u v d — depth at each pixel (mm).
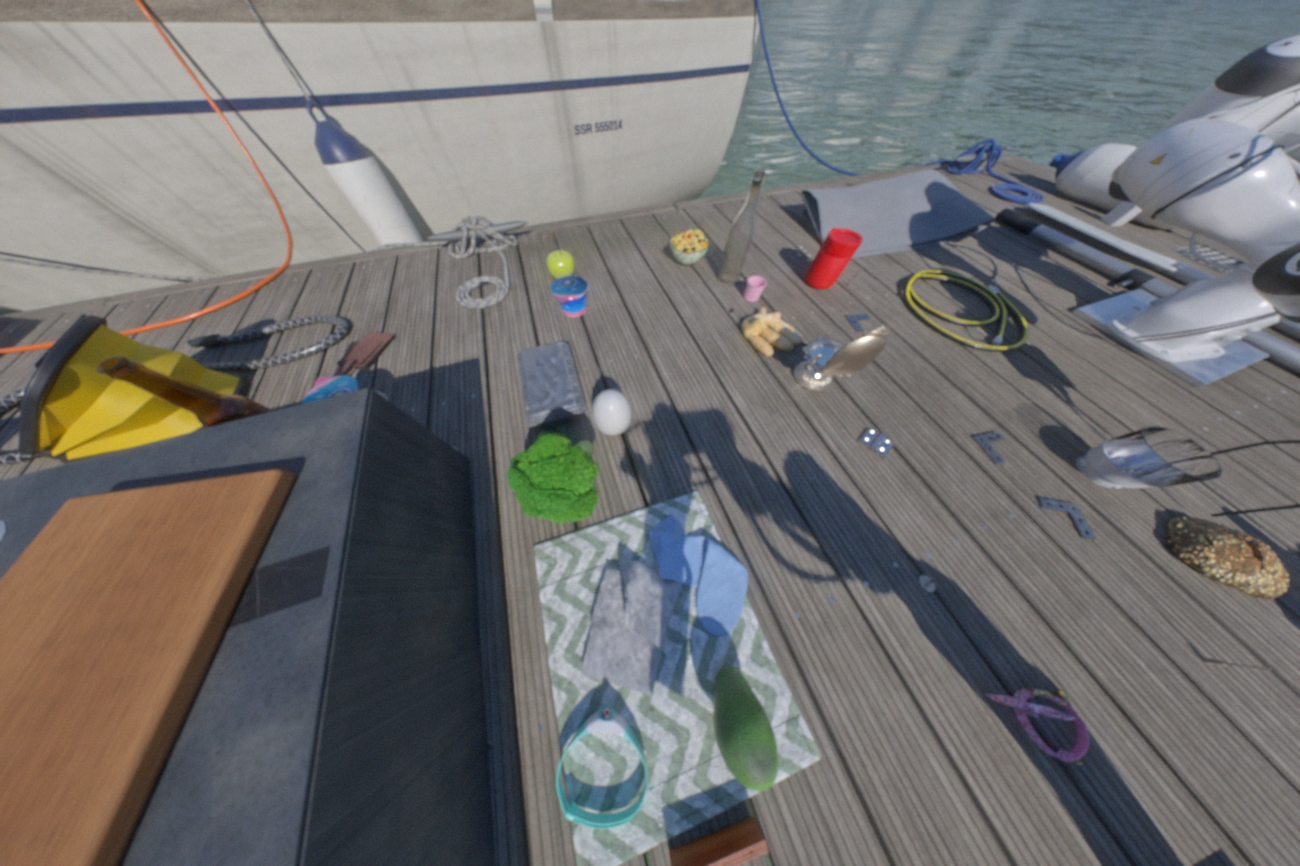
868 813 299
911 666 353
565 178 1220
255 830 151
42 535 213
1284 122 450
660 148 1304
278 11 671
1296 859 270
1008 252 844
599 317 693
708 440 518
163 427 490
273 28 683
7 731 158
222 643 193
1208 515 445
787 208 988
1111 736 319
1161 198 472
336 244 1078
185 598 192
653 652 348
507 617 393
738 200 1019
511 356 627
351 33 732
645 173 1374
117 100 674
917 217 871
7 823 140
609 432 485
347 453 267
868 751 315
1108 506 454
